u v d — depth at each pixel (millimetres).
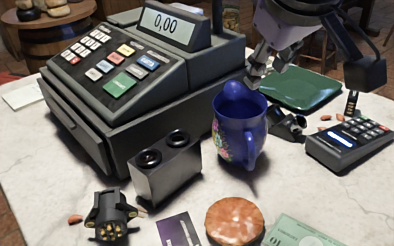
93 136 539
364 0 3274
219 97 574
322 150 568
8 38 3213
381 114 700
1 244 1563
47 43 1998
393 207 501
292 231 475
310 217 495
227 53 632
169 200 538
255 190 545
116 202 461
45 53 2024
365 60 252
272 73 845
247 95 584
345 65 259
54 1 1865
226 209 494
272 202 522
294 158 603
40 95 839
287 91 789
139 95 542
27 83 920
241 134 528
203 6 4592
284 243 460
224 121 527
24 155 657
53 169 617
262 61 337
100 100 565
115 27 735
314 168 579
